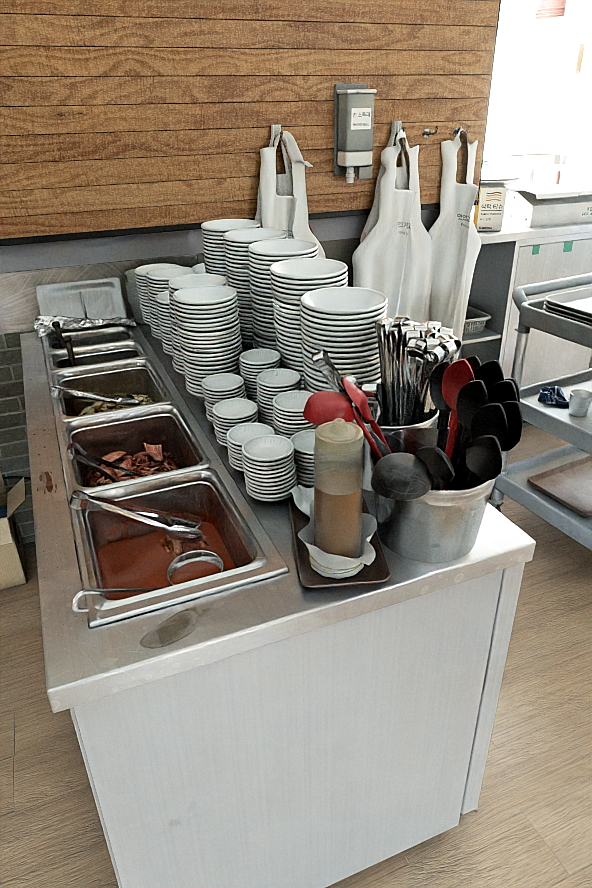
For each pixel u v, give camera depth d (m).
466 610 1.041
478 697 1.172
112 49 1.760
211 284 1.578
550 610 1.996
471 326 2.793
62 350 1.827
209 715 0.914
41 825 1.426
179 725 0.899
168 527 1.132
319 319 1.177
